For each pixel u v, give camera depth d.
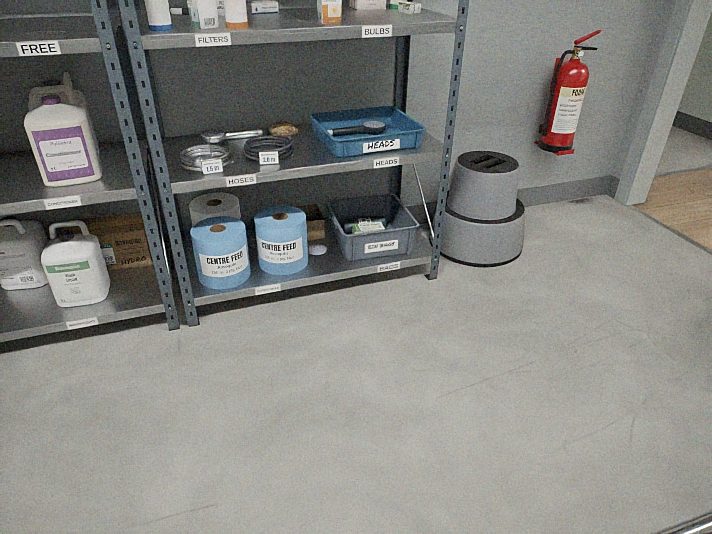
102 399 1.596
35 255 1.825
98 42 1.338
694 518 0.435
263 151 1.702
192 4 1.431
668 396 1.619
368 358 1.754
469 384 1.657
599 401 1.600
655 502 1.319
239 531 1.250
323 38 1.511
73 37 1.336
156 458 1.420
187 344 1.808
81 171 1.562
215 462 1.410
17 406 1.571
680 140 3.586
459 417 1.545
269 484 1.356
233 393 1.619
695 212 2.674
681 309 1.990
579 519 1.280
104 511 1.291
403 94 2.154
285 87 2.002
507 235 2.176
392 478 1.372
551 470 1.395
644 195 2.739
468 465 1.407
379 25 1.542
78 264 1.706
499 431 1.503
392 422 1.528
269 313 1.956
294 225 1.870
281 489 1.344
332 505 1.307
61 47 1.318
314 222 2.134
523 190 2.650
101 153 1.798
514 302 2.022
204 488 1.345
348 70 2.046
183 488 1.345
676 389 1.644
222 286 1.871
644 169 2.638
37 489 1.340
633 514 1.292
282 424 1.519
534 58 2.281
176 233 1.679
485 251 2.189
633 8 2.308
